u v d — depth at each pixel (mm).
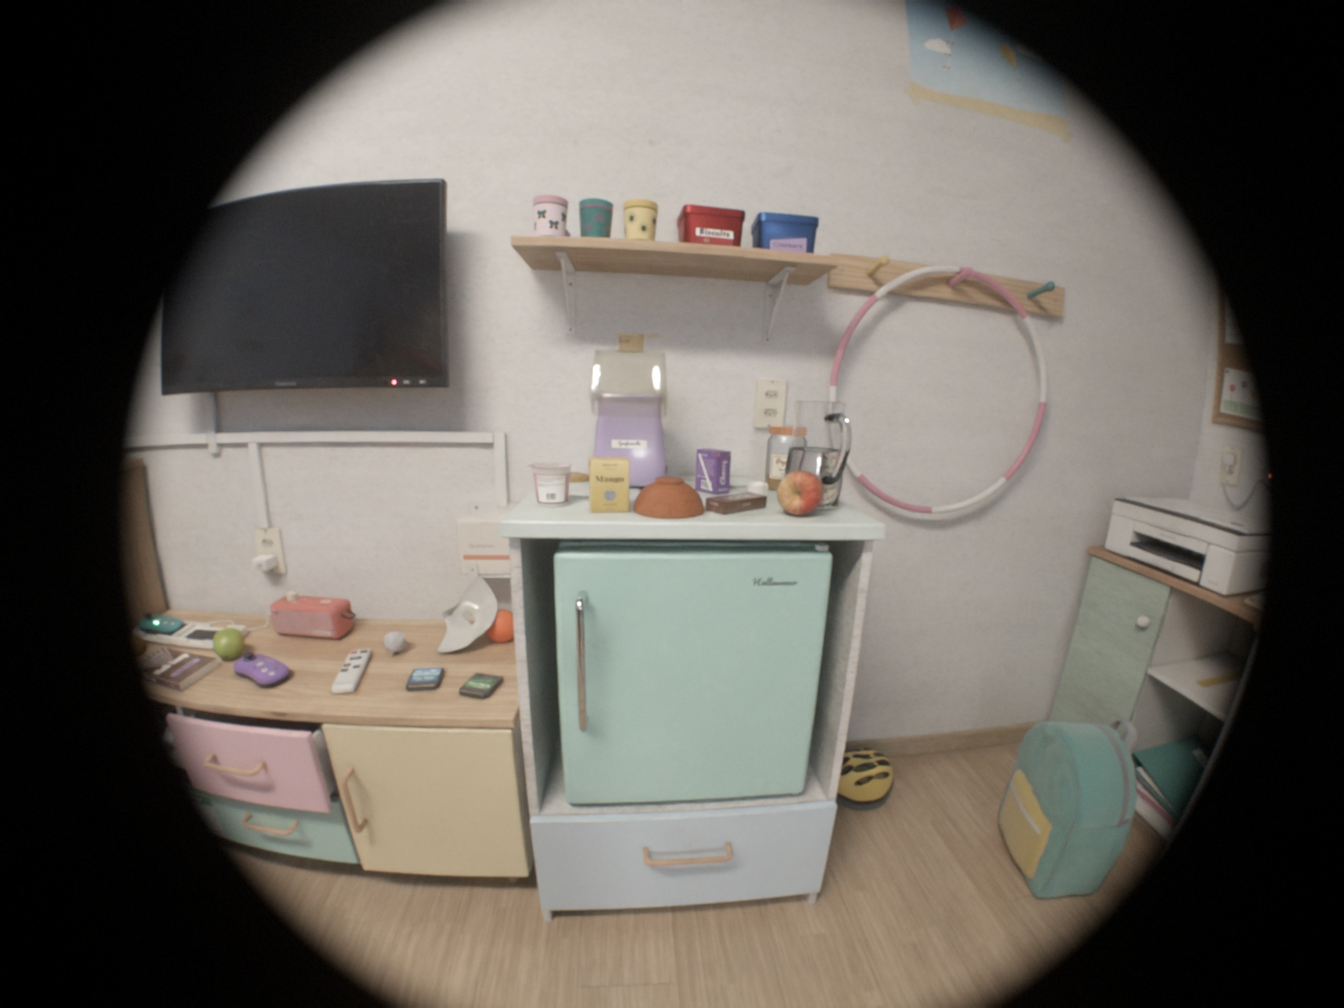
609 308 1130
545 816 884
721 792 918
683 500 789
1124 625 1280
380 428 1134
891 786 1343
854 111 1077
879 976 856
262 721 1045
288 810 870
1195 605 1171
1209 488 1364
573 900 927
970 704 1518
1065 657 1524
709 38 1005
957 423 1290
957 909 995
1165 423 1367
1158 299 1269
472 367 1127
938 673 1473
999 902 1000
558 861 898
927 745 1522
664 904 954
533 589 865
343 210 907
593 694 839
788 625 848
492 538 1149
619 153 1051
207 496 1115
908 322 1212
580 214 973
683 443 1223
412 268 953
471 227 1054
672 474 1238
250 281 912
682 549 812
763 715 886
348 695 893
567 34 970
